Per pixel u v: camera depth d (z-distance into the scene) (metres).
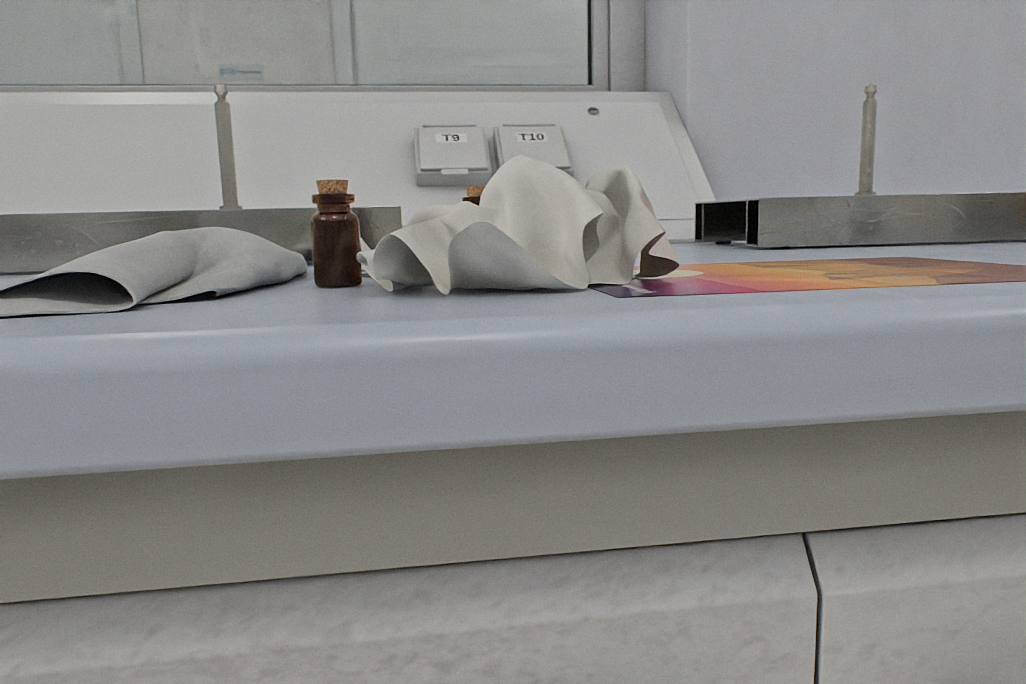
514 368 0.233
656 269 0.371
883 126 0.959
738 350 0.243
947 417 0.307
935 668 0.316
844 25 0.931
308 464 0.272
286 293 0.341
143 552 0.268
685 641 0.297
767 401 0.248
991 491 0.316
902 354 0.252
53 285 0.303
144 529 0.267
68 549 0.264
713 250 0.633
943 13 0.947
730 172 0.939
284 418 0.225
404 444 0.232
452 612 0.285
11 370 0.213
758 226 0.614
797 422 0.251
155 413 0.220
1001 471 0.315
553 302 0.279
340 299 0.309
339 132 0.864
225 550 0.273
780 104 0.935
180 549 0.270
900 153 0.968
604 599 0.293
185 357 0.220
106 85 0.989
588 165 0.864
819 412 0.251
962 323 0.254
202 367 0.220
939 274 0.350
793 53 0.927
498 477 0.283
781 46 0.924
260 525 0.273
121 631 0.270
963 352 0.255
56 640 0.267
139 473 0.264
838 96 0.944
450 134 0.840
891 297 0.268
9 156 0.795
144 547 0.268
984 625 0.316
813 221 0.617
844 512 0.307
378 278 0.308
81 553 0.265
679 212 0.827
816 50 0.931
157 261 0.326
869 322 0.250
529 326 0.236
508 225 0.324
